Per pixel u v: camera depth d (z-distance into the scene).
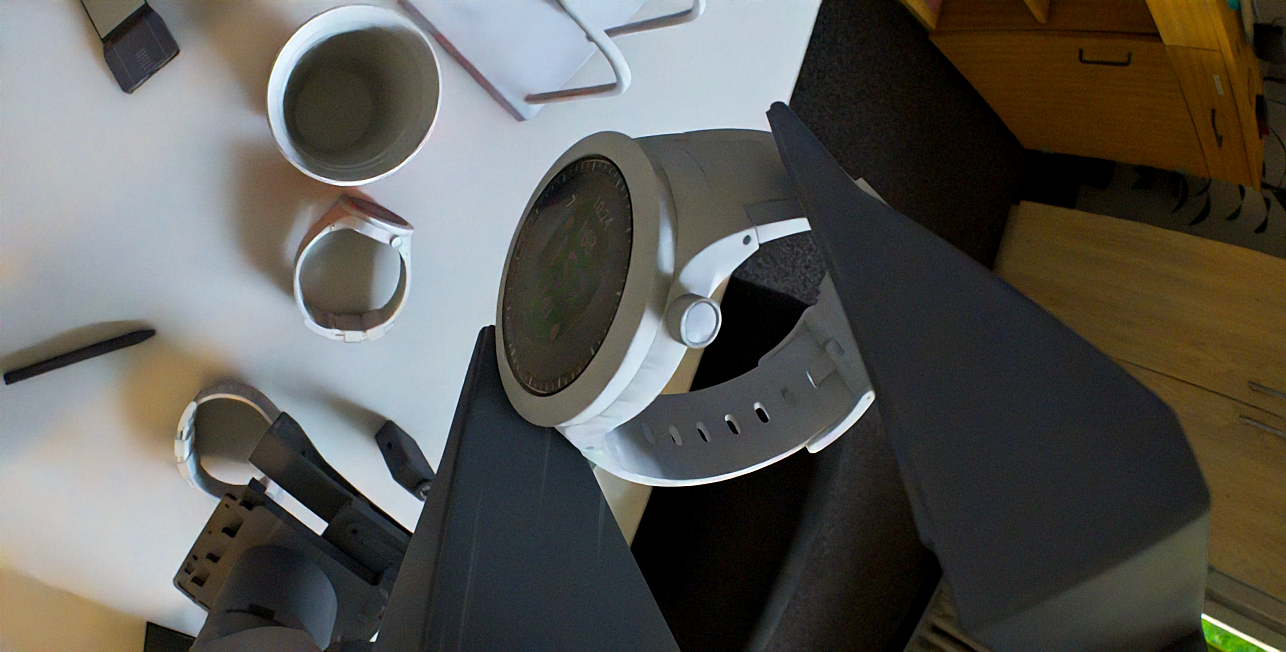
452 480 0.106
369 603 0.302
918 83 1.632
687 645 0.548
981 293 0.054
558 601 0.109
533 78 0.395
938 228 1.797
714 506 0.562
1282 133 1.340
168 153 0.313
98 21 0.260
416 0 0.348
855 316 0.065
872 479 1.907
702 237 0.093
